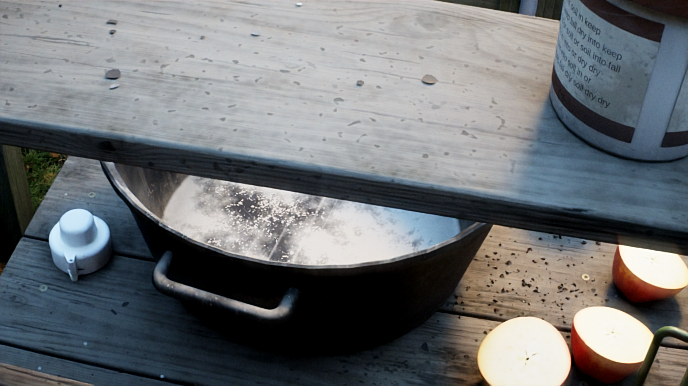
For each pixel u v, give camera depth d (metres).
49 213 0.957
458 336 0.873
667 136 0.454
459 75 0.511
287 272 0.710
